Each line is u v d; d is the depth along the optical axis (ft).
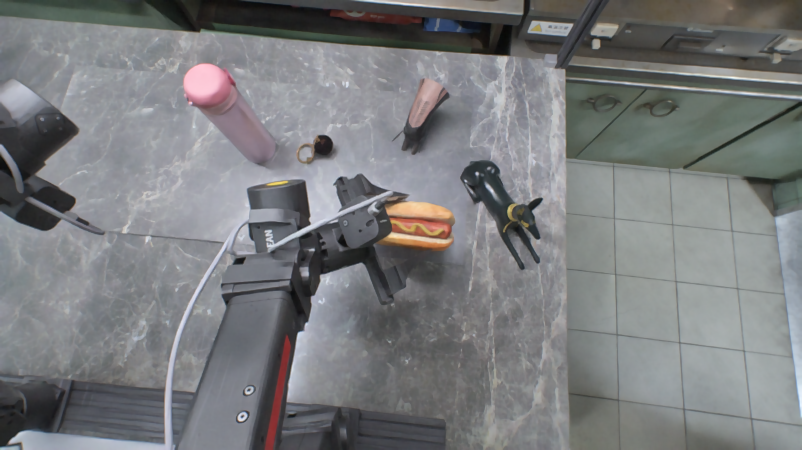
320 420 1.501
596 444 4.348
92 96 2.469
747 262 4.815
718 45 2.913
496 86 2.458
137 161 2.356
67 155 2.372
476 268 2.178
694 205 5.001
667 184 5.075
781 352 4.558
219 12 3.471
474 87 2.458
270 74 2.502
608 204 5.021
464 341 2.084
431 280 2.166
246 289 1.144
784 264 4.796
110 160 2.360
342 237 1.509
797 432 4.356
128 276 2.196
